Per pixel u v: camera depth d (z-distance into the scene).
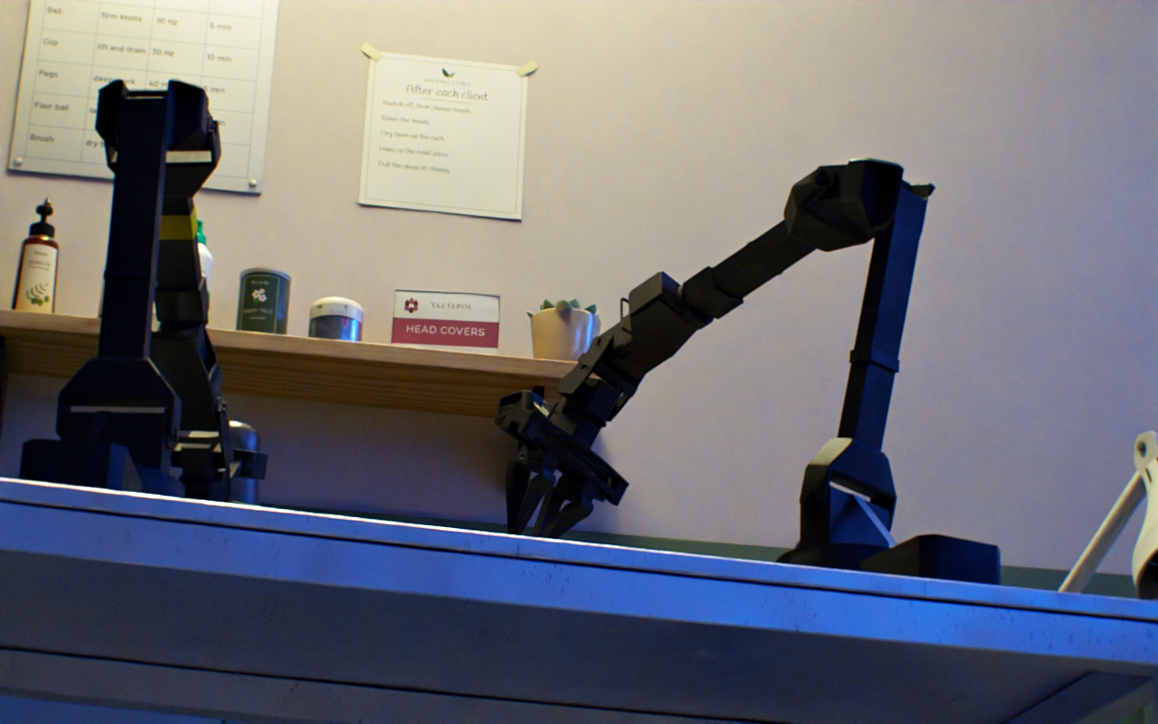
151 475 2.177
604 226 3.305
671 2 3.433
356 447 3.151
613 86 3.376
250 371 3.070
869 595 2.094
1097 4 3.545
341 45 3.333
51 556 1.951
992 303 3.359
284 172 3.259
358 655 2.329
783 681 2.362
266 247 3.220
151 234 2.280
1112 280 3.400
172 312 2.470
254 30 3.316
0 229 3.171
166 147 2.319
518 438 2.572
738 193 3.352
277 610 2.203
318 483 3.127
